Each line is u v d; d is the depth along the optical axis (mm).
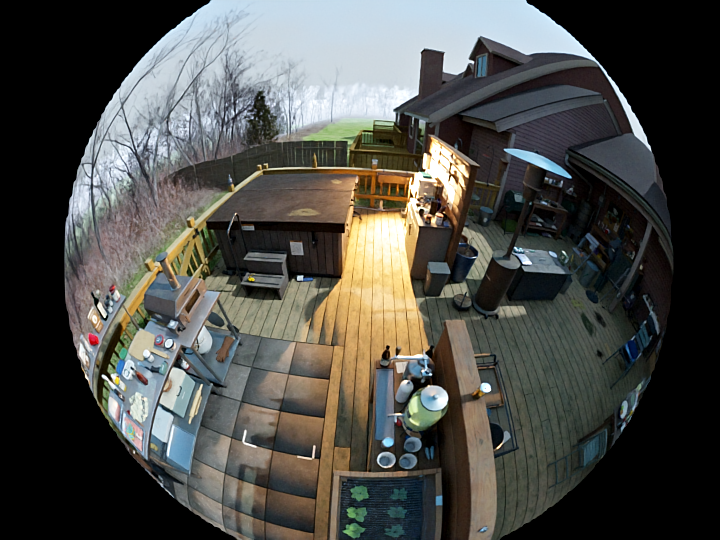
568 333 2665
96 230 3755
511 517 760
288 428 1775
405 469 993
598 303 3141
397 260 3913
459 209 2812
